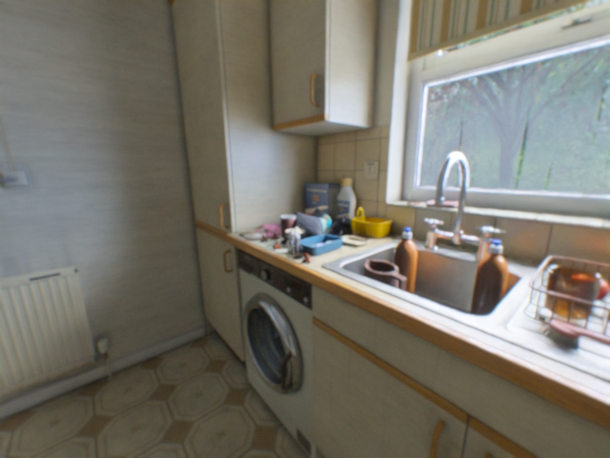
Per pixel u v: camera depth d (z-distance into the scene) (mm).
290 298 1035
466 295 905
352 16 1069
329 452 960
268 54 1284
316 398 971
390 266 867
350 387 816
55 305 1340
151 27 1457
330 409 914
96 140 1384
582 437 412
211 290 1724
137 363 1687
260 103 1299
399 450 703
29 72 1194
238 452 1153
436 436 567
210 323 1987
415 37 1097
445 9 999
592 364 422
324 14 992
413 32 1100
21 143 1214
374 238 1191
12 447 1180
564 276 763
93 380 1541
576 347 459
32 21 1175
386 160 1237
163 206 1644
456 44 984
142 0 1412
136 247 1585
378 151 1262
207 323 1950
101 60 1345
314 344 928
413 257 913
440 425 581
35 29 1184
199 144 1483
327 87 1047
